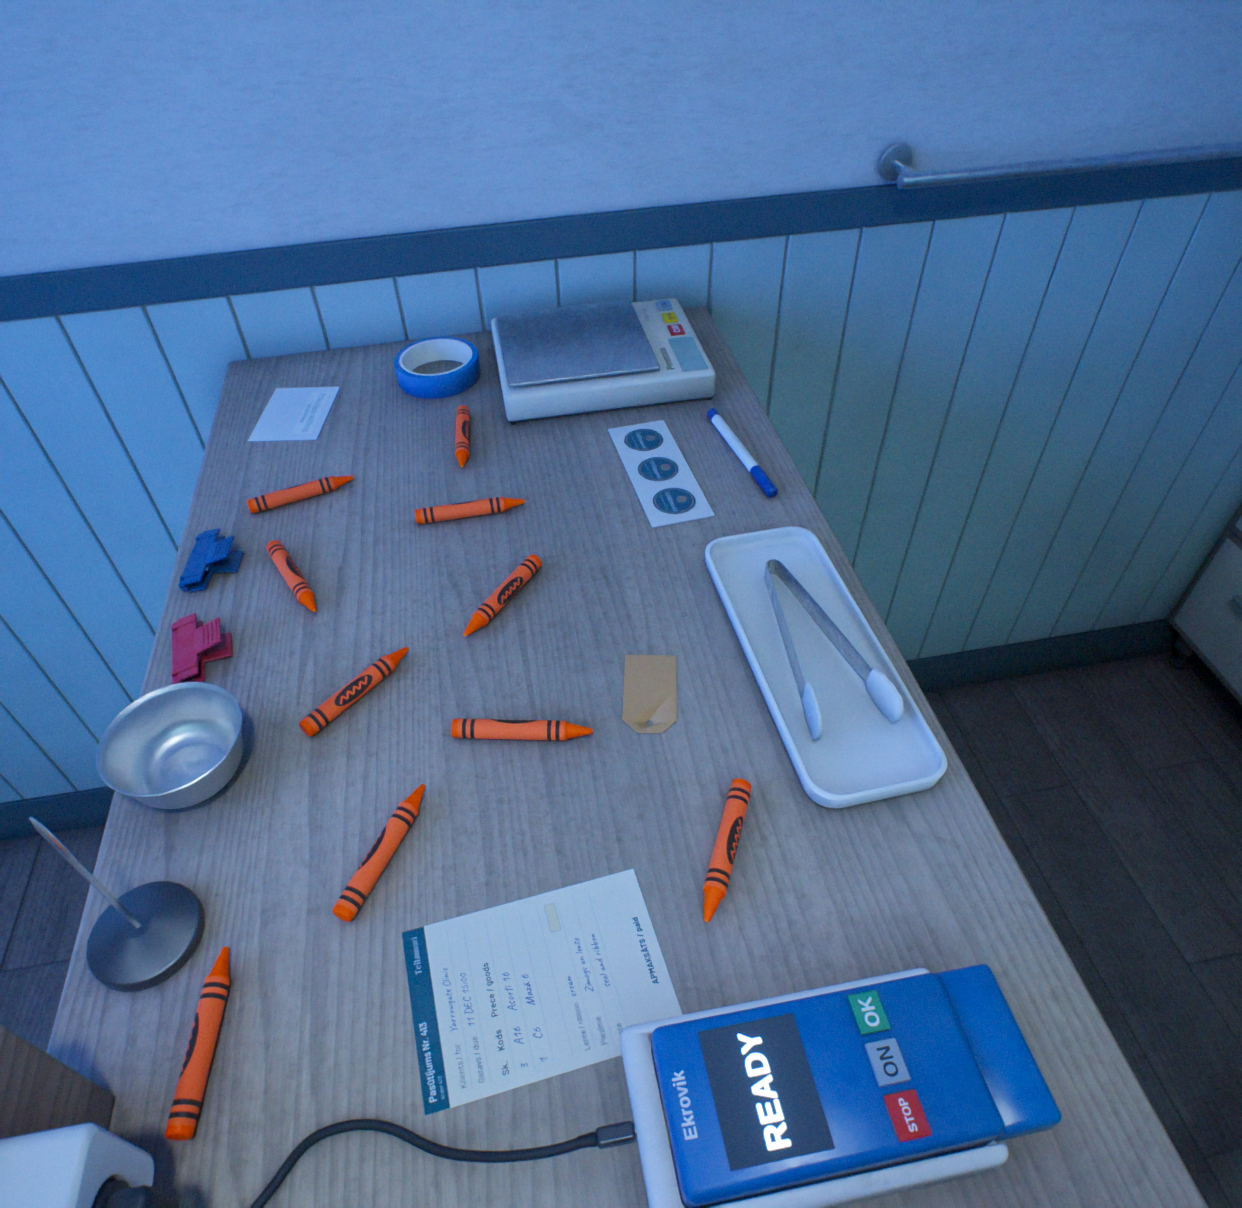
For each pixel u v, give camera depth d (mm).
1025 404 1268
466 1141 436
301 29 800
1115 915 1419
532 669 658
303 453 872
